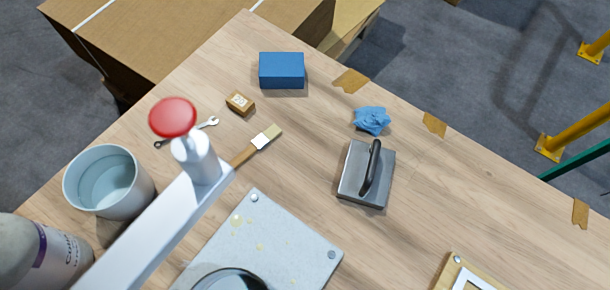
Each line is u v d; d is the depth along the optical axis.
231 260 0.506
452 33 1.950
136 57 1.065
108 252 0.300
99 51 1.109
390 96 0.657
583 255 0.543
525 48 1.927
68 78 1.702
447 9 2.031
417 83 1.787
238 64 0.673
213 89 0.646
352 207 0.559
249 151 0.584
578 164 1.005
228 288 0.458
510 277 0.523
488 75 1.831
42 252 0.397
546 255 0.540
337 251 0.518
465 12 2.027
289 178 0.576
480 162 0.605
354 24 1.488
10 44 1.776
